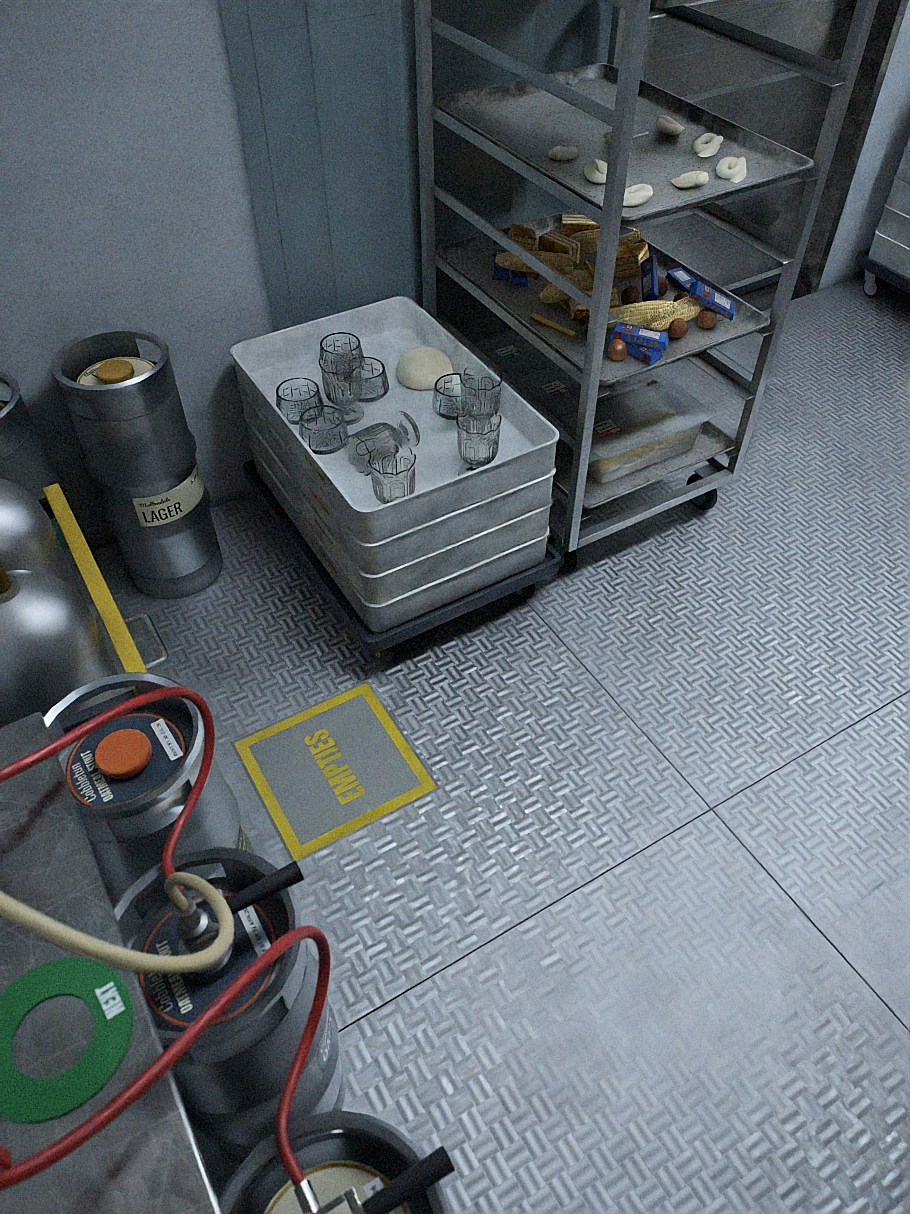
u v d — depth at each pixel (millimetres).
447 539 1823
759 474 2476
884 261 2976
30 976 757
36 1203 651
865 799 1797
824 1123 1412
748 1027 1507
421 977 1562
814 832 1748
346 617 1941
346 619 1948
